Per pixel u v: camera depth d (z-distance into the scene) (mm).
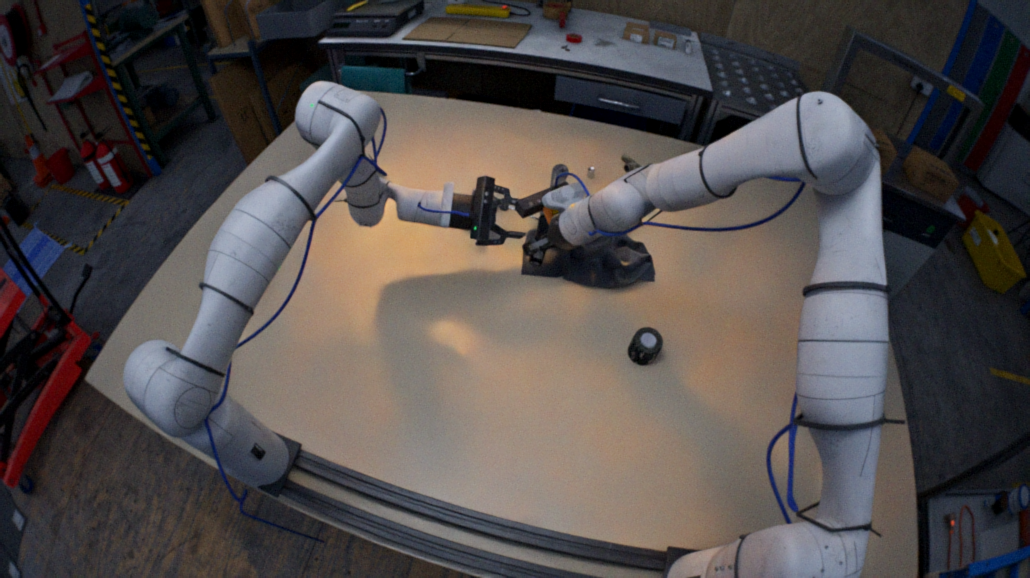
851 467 304
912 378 1609
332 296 897
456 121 1333
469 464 695
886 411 743
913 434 1428
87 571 931
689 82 1303
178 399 378
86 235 2042
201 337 403
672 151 1279
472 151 1229
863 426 290
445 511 621
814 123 325
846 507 307
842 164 318
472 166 1184
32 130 2363
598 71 1346
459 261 968
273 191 468
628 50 1442
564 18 1515
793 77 1551
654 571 585
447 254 979
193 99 2605
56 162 2254
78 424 1309
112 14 4122
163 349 404
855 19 1394
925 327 1803
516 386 788
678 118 1407
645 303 913
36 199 2329
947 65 1300
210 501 1235
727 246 1031
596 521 639
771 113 376
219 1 1525
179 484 1251
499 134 1289
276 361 793
